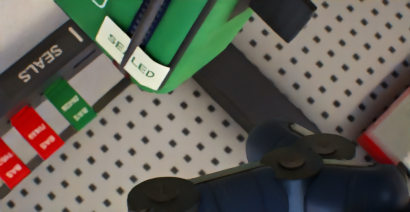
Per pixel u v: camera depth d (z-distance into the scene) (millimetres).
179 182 184
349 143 211
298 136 216
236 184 182
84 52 664
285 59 1029
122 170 980
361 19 1050
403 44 1047
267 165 188
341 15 1049
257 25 1036
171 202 177
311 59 1032
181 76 470
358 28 1047
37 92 651
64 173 974
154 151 989
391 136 976
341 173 185
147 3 432
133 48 458
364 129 1017
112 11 457
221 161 993
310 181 184
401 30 1052
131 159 984
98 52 694
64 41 656
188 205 176
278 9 424
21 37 614
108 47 473
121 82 1068
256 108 969
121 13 453
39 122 654
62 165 976
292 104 974
